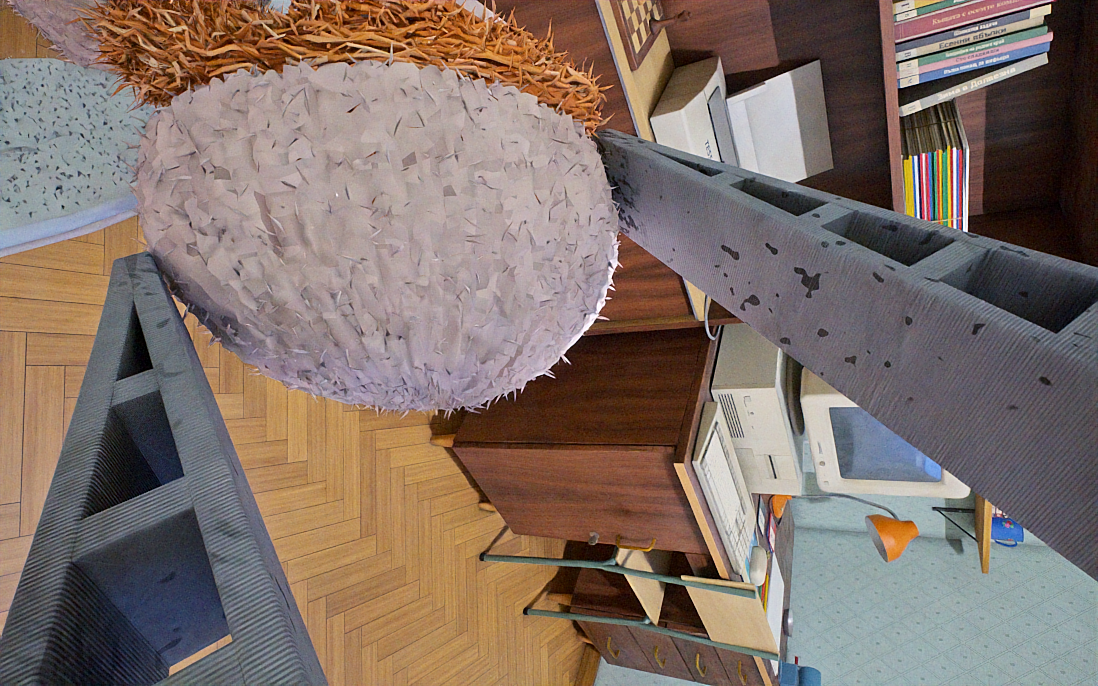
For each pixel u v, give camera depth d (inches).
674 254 3.91
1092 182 42.72
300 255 2.60
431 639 64.02
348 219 2.59
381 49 2.96
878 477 56.97
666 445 50.96
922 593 81.85
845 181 55.98
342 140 2.59
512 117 2.98
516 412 61.41
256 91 2.65
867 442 54.22
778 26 49.37
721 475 53.42
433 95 2.75
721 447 53.22
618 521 60.31
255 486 47.90
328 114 2.60
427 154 2.66
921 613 80.11
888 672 76.59
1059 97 46.41
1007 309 3.00
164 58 3.03
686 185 3.60
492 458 60.14
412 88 2.73
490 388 3.32
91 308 38.92
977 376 2.60
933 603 80.46
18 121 3.95
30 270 36.29
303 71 2.66
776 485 62.25
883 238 3.22
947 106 46.91
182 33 3.08
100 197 3.59
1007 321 2.46
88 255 38.98
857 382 3.11
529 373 3.45
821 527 93.63
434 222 2.66
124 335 2.42
